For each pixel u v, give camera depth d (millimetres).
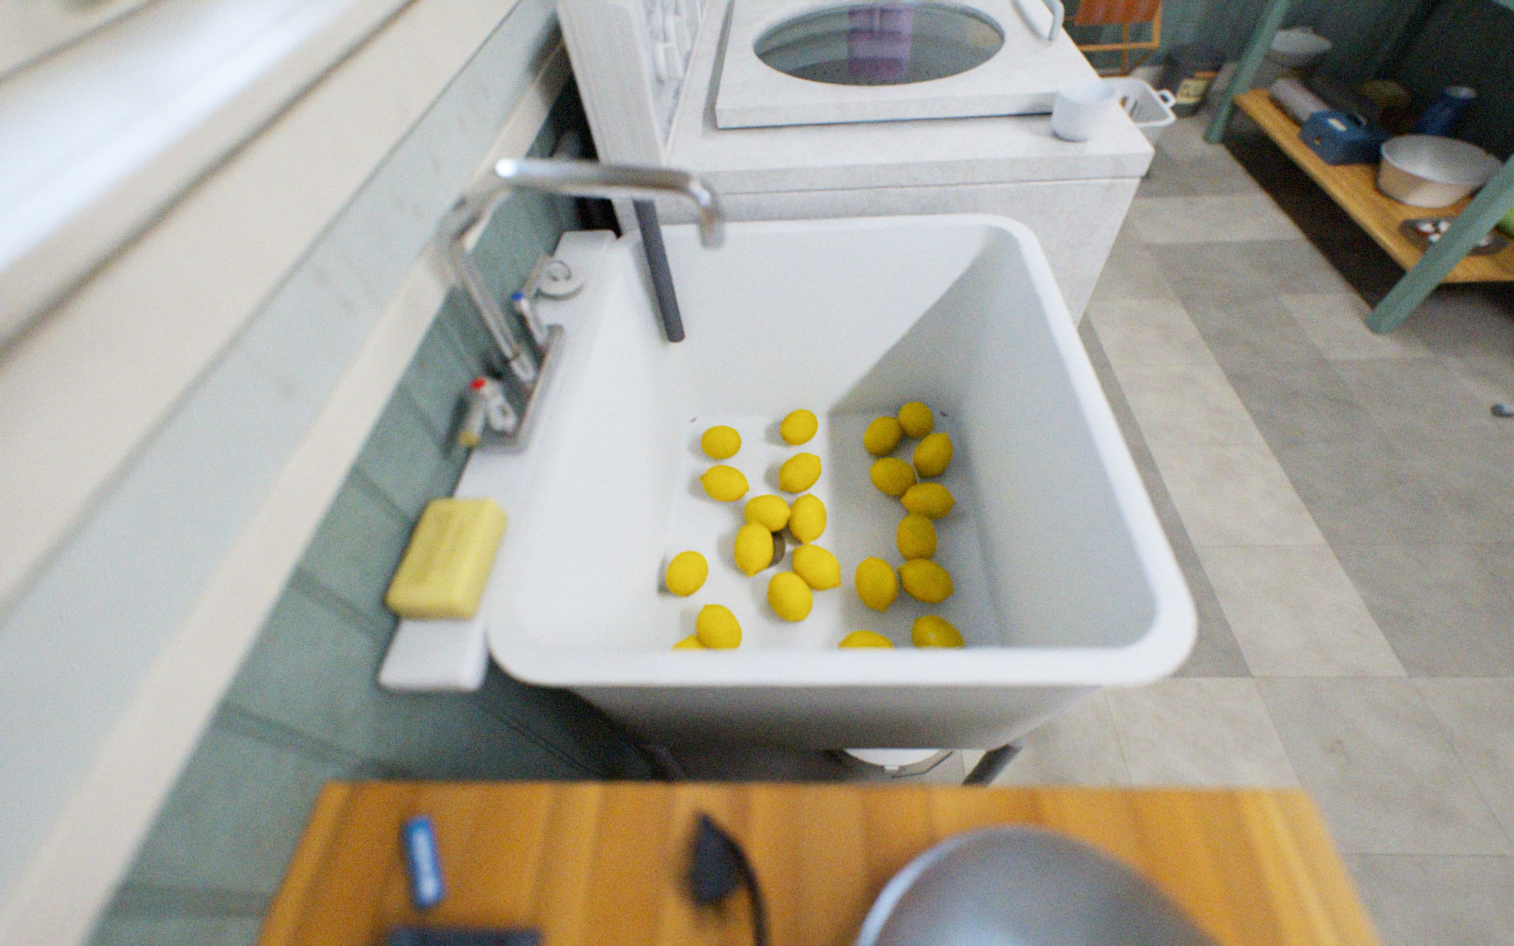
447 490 535
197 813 314
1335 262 2018
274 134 352
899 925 309
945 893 308
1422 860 1033
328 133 391
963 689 471
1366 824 1068
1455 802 1081
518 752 654
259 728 351
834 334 874
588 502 602
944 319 851
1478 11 2013
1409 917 988
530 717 683
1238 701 1202
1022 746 673
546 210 750
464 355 566
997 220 746
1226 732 1169
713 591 814
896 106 783
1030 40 873
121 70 331
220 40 353
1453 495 1459
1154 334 1853
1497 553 1363
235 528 337
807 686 470
